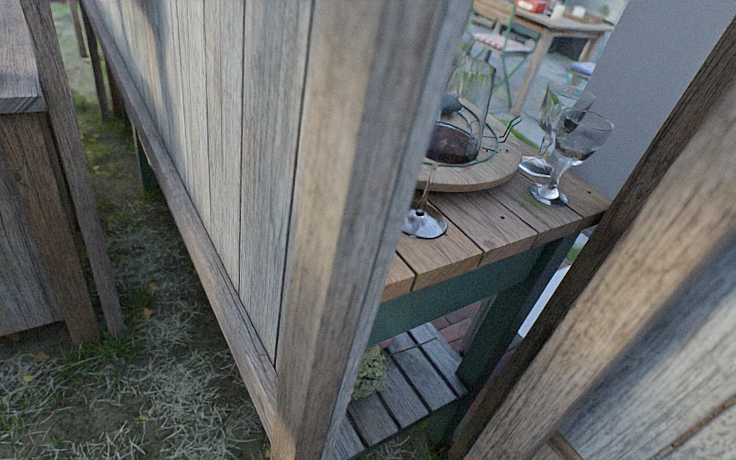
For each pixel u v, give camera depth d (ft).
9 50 3.103
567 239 2.621
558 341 1.324
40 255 3.628
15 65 2.941
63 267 3.614
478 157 2.402
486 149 2.472
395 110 0.835
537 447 1.588
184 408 3.991
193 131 2.509
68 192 5.150
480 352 3.371
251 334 2.196
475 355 3.426
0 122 2.777
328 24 0.829
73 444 3.607
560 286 2.727
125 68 4.386
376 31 0.713
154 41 2.941
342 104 0.845
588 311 1.219
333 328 1.206
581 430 1.514
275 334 1.963
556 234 2.296
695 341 1.155
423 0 0.718
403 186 0.989
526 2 10.928
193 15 2.040
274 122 1.482
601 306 1.183
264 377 2.025
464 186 2.162
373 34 0.720
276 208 1.630
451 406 3.823
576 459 1.557
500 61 16.145
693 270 0.996
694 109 1.957
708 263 1.055
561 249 2.671
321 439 1.663
